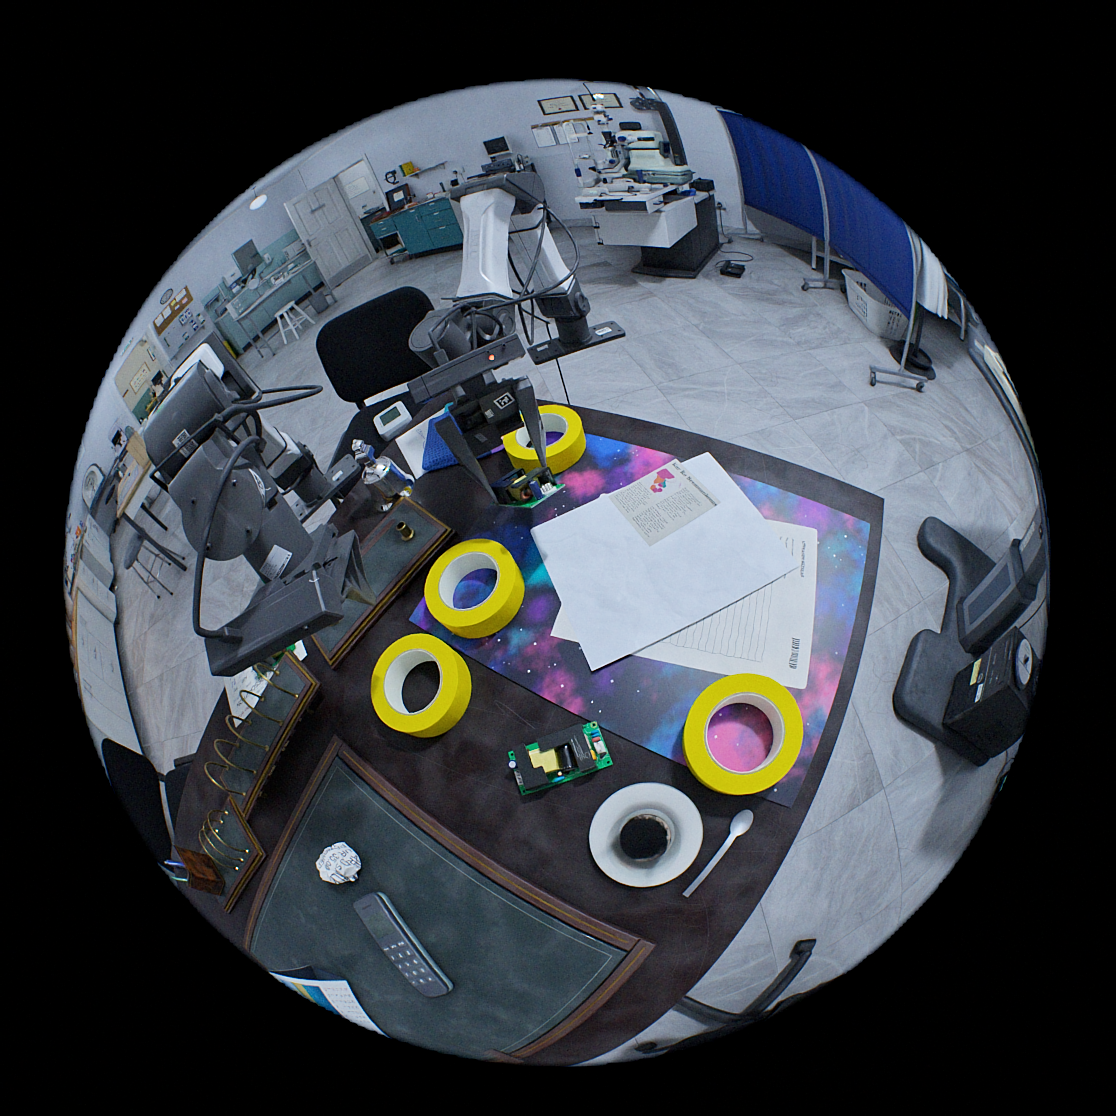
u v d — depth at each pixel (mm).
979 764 664
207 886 323
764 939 711
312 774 472
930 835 666
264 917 340
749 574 476
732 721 403
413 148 2825
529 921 328
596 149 2468
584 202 1634
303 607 234
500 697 477
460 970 301
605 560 530
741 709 406
